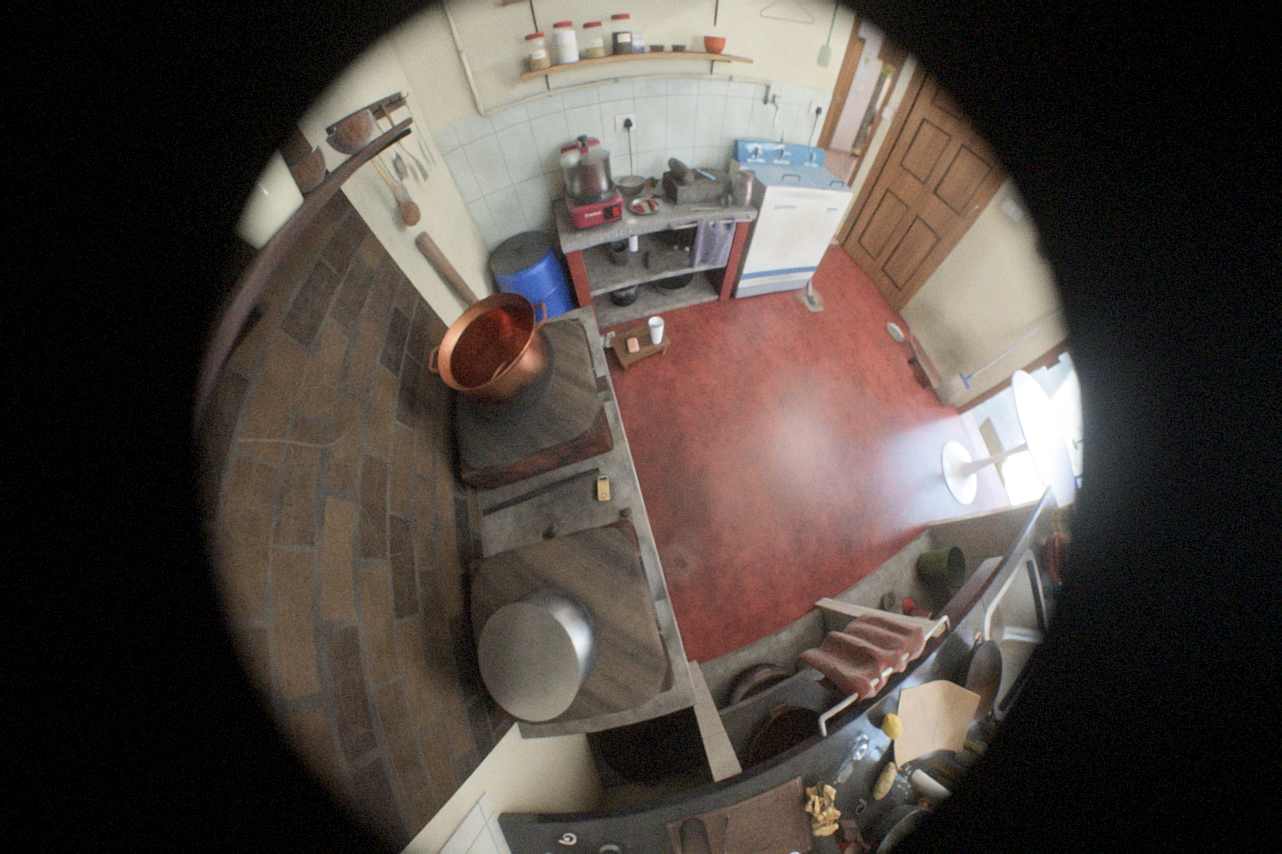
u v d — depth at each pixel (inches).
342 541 13.15
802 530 52.99
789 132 46.03
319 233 12.30
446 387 32.63
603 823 14.06
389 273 22.33
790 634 44.12
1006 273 31.84
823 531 52.43
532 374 24.21
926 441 56.90
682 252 65.37
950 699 13.08
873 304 74.79
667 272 62.66
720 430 61.90
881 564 48.21
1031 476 47.39
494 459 27.76
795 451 59.04
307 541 10.36
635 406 65.15
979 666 13.68
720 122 43.91
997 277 34.82
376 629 13.52
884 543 49.71
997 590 16.35
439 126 30.34
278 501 8.90
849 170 122.47
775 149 46.18
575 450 31.36
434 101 26.11
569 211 43.99
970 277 43.02
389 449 20.33
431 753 12.57
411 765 10.47
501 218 52.64
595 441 30.83
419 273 28.94
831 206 48.62
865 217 69.18
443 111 28.39
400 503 20.30
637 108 39.27
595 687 19.87
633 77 33.01
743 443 60.51
